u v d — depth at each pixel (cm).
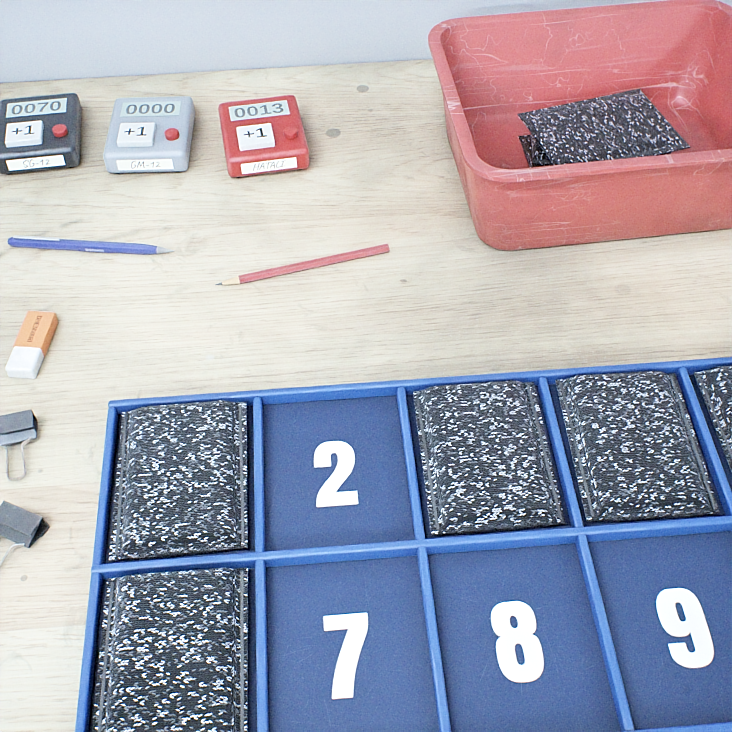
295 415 75.2
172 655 61.1
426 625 63.8
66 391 77.4
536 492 68.3
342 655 63.1
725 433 72.4
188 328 81.5
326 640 63.8
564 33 93.3
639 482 68.7
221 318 82.2
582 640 63.6
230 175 92.5
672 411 72.6
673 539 68.2
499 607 65.1
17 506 69.0
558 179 79.6
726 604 65.1
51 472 72.7
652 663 62.6
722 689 61.5
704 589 65.8
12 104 96.5
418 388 75.7
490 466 69.6
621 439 71.0
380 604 65.3
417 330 81.1
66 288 84.5
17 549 68.7
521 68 95.1
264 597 64.5
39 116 95.3
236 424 73.2
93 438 74.6
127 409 74.8
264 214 90.1
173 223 89.5
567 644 63.5
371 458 72.6
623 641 63.6
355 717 60.6
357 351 79.8
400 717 60.6
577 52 94.7
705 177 81.7
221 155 95.5
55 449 74.0
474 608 65.1
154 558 67.4
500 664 62.6
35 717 61.3
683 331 80.8
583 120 90.2
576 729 60.1
